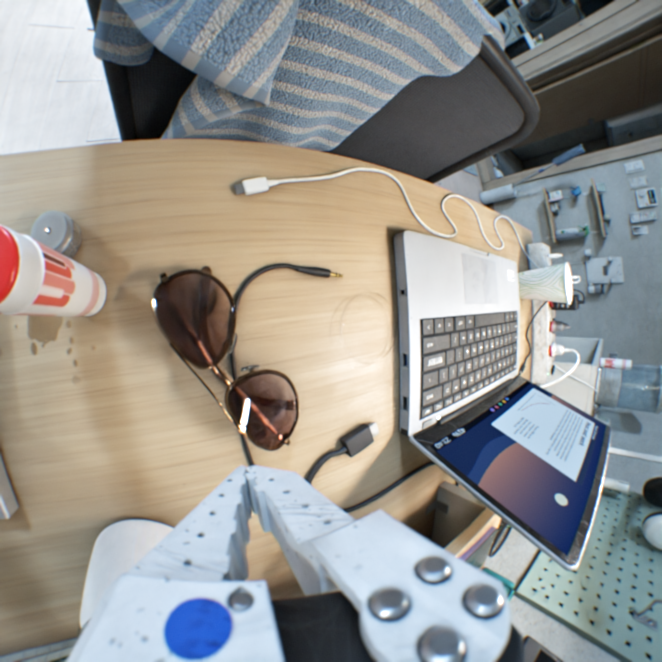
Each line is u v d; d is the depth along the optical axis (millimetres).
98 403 129
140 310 147
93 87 465
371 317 248
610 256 1007
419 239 257
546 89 1114
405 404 267
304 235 209
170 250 156
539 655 89
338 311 229
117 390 137
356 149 279
